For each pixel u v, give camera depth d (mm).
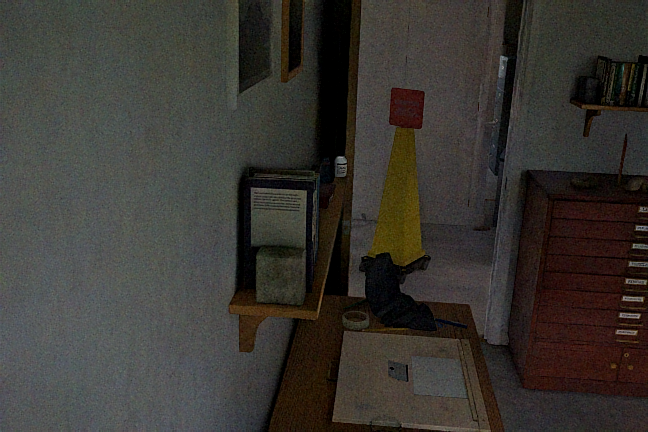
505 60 7160
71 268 574
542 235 3015
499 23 5129
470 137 5426
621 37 3144
